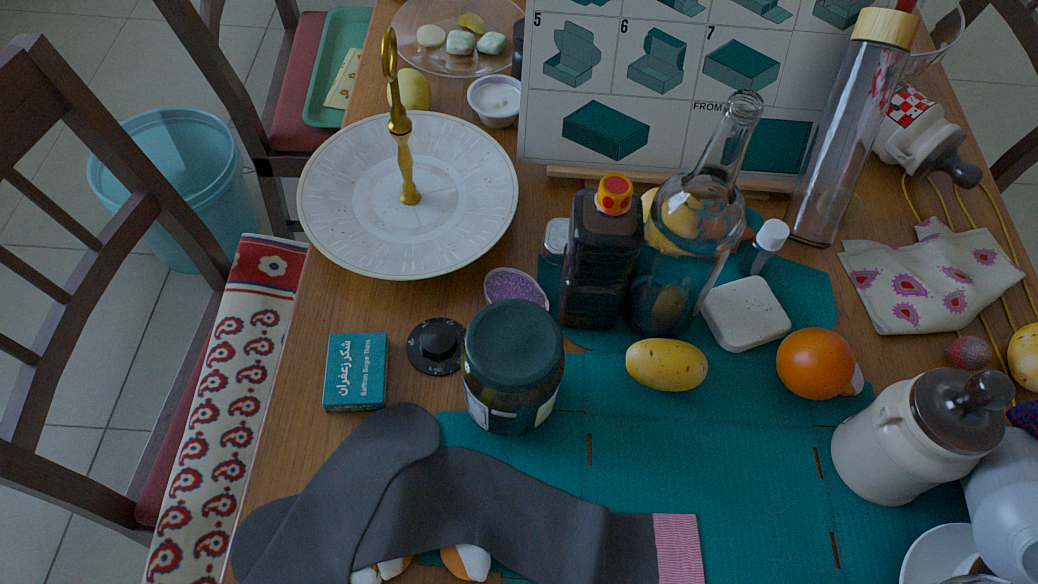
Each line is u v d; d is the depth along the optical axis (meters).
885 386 0.720
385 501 0.587
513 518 0.618
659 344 0.667
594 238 0.589
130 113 1.888
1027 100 2.145
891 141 0.846
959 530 0.619
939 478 0.567
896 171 0.896
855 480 0.642
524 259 0.783
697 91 0.794
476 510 0.619
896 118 0.839
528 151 0.833
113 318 1.537
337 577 0.577
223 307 1.010
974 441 0.536
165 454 0.920
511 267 0.776
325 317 0.726
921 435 0.550
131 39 2.058
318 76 1.322
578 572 0.588
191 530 0.844
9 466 0.698
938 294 0.762
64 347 0.792
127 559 1.264
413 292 0.750
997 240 0.840
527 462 0.649
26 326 1.514
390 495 0.588
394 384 0.689
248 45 2.073
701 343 0.732
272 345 1.001
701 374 0.663
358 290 0.747
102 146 0.824
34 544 1.268
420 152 0.829
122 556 1.266
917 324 0.746
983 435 0.539
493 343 0.562
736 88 0.792
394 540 0.573
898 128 0.838
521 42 0.850
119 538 1.283
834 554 0.621
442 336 0.693
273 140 1.252
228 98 1.146
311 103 1.279
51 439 1.378
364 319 0.728
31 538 1.274
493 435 0.662
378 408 0.666
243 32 2.105
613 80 0.789
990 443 0.537
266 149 1.266
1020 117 2.098
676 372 0.657
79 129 0.801
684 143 0.826
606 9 0.749
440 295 0.750
